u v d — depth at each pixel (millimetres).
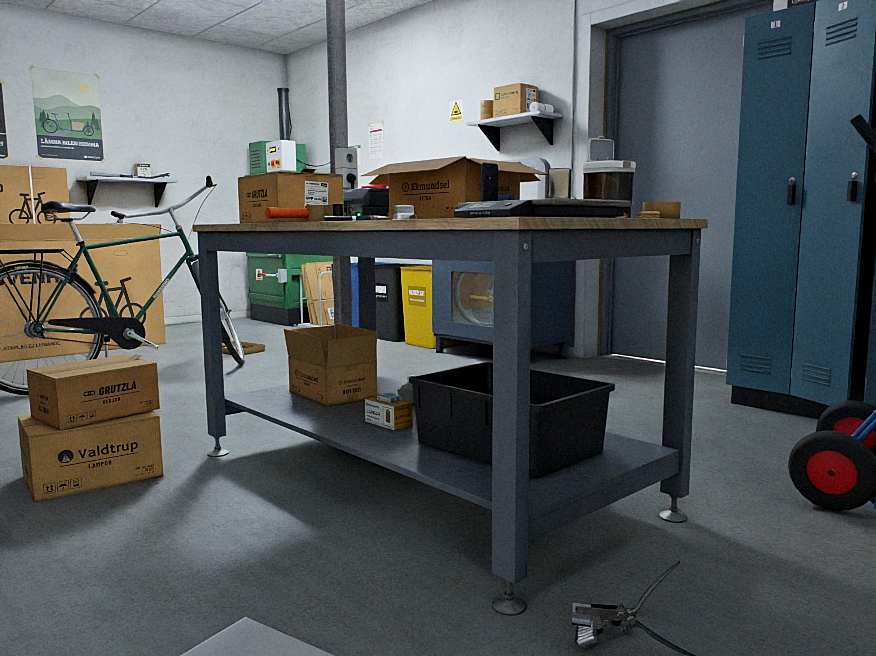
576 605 1429
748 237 3242
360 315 3123
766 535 1955
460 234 1566
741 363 3323
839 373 2916
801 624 1516
